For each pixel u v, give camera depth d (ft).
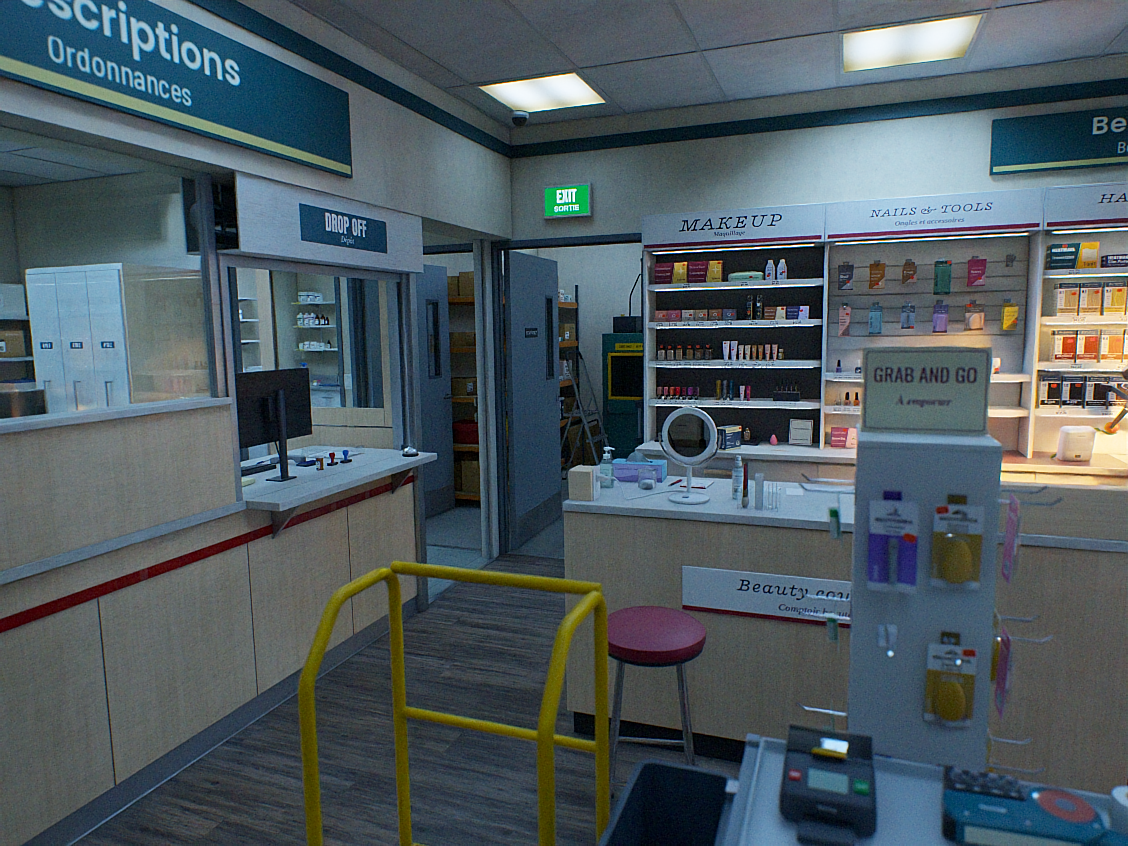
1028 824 3.137
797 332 14.302
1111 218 11.606
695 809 3.780
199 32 8.198
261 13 9.181
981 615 3.966
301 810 8.118
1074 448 12.092
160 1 7.843
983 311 12.835
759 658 8.552
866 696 4.223
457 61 11.957
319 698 10.594
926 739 4.137
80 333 17.587
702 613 8.727
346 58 10.742
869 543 3.921
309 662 4.121
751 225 13.488
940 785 3.606
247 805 8.220
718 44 11.411
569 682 9.444
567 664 9.424
